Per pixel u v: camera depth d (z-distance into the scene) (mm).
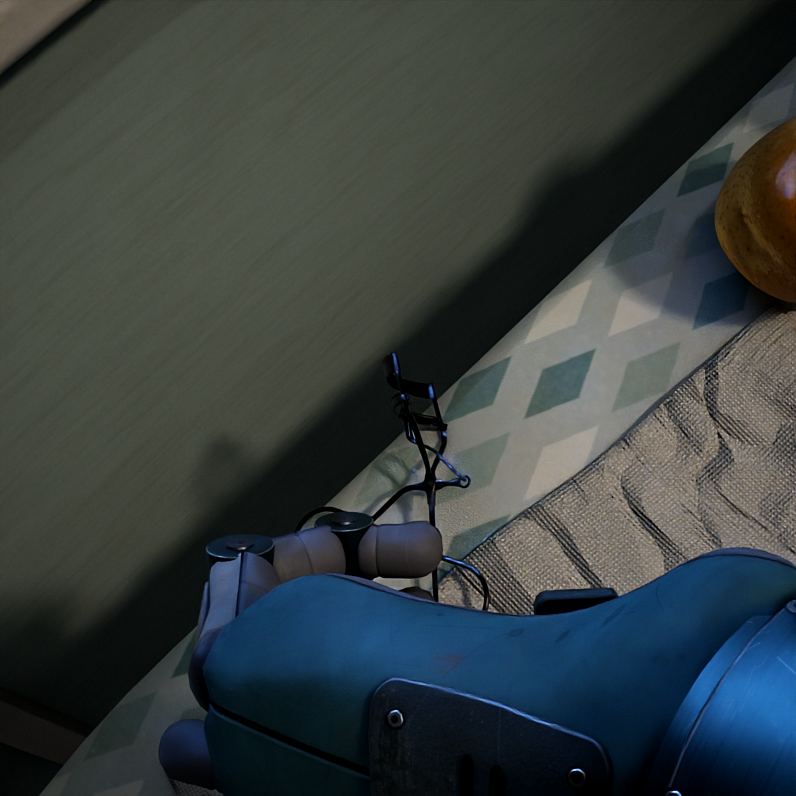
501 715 139
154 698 356
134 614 559
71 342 418
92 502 483
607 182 631
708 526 333
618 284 392
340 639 159
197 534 556
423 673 149
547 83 532
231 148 416
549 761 132
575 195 615
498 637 151
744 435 345
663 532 336
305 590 171
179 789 334
